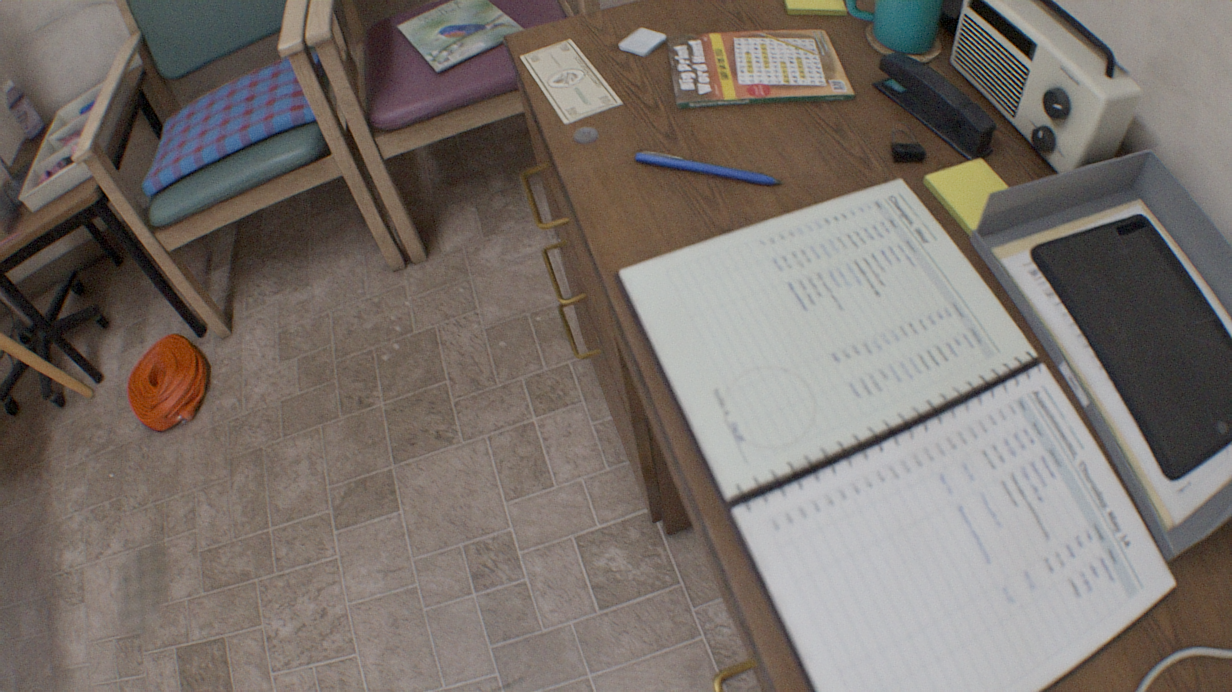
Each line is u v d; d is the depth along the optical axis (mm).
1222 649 366
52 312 1536
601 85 746
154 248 1255
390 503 1293
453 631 1151
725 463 485
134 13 1212
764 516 462
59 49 1219
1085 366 505
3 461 1380
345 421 1400
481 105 1355
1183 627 384
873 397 504
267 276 1652
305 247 1695
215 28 1337
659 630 1138
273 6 1368
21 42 1129
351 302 1577
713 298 562
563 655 1121
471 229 1672
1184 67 521
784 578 437
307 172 1309
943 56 756
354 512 1285
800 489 470
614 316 587
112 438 1407
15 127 1290
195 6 1272
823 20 804
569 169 673
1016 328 527
